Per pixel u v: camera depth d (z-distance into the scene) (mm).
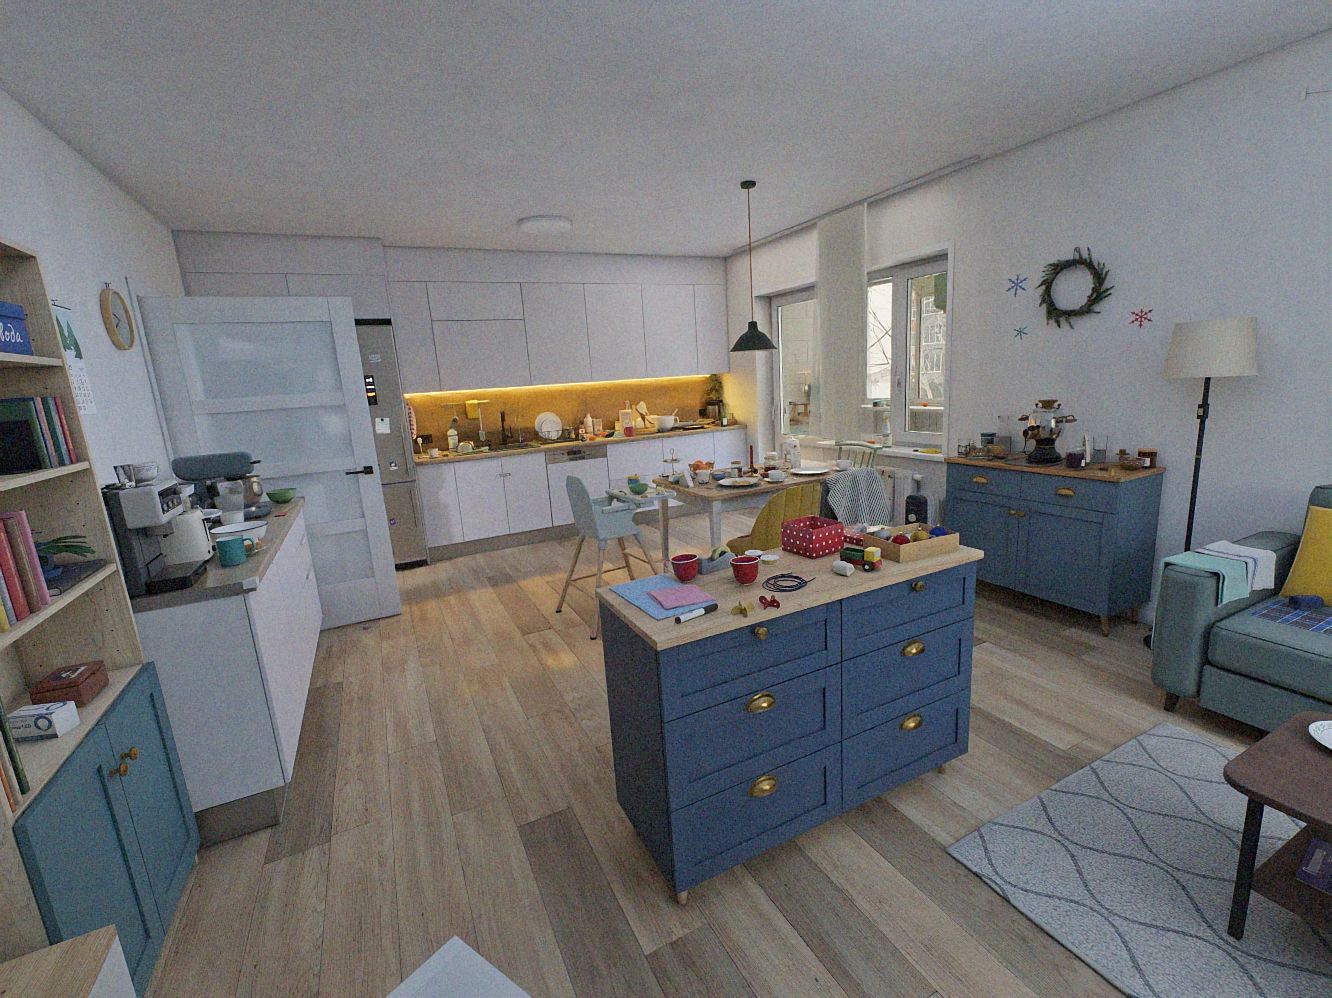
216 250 4184
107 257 2888
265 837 2058
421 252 5006
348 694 3005
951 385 4097
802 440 5888
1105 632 3104
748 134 3038
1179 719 2390
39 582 1383
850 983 1452
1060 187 3301
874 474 3648
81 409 2367
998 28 2195
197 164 2981
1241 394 2747
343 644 3610
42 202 2334
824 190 4096
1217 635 2206
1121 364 3163
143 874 1549
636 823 1830
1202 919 1551
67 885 1231
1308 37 2397
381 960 1586
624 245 5416
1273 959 1440
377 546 3891
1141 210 2985
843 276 4978
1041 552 3293
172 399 3302
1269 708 2110
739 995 1440
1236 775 1438
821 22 2085
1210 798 1958
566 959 1558
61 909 1200
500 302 5350
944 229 3971
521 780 2270
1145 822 1877
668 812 1570
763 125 2937
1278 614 2248
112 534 1847
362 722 2741
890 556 1916
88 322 2565
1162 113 2854
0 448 1470
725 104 2680
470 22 1959
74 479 1668
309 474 3670
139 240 3388
